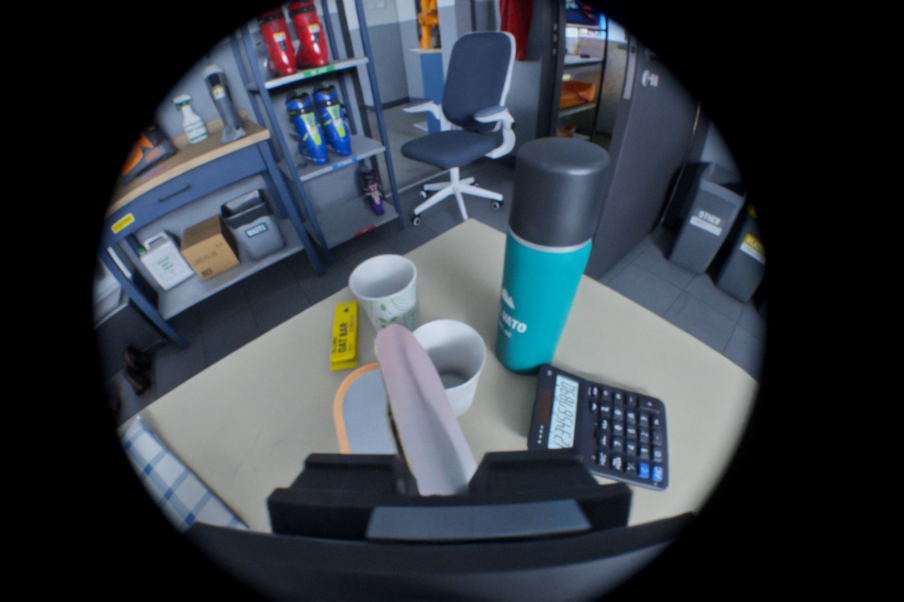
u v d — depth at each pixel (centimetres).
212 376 40.1
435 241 56.8
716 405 29.2
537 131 212.9
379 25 388.0
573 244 21.3
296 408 35.5
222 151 108.6
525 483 6.7
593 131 261.0
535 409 29.4
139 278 145.9
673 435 28.1
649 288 139.4
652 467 25.2
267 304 161.7
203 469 30.7
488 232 57.0
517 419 31.9
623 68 245.9
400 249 183.7
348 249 190.0
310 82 154.4
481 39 151.5
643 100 80.3
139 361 133.9
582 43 252.2
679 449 27.0
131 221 101.1
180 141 129.4
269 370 39.9
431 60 261.2
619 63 244.8
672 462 26.3
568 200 18.9
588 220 20.2
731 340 112.6
